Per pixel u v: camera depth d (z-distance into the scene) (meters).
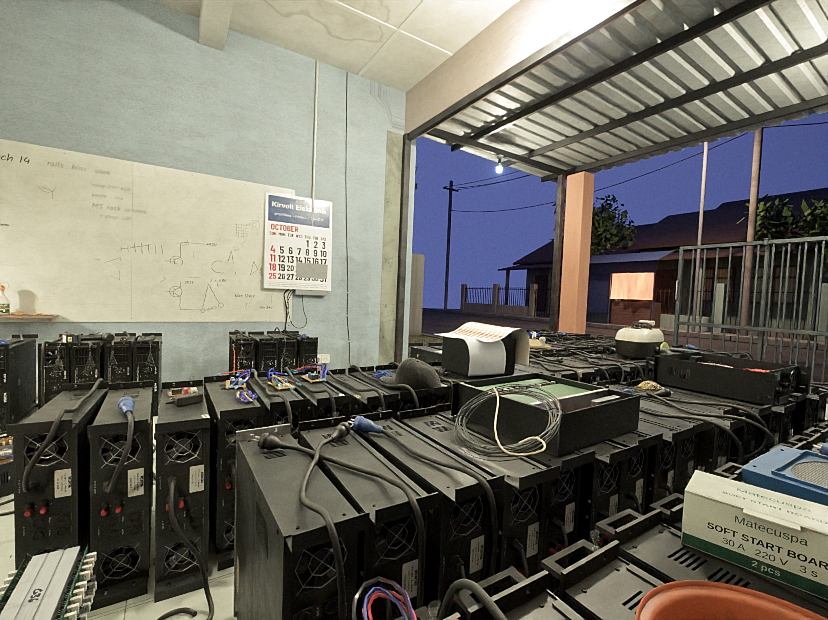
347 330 4.137
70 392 1.385
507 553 0.871
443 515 0.797
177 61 3.189
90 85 2.907
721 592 0.432
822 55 3.037
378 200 4.238
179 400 1.268
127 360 2.513
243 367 2.884
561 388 1.371
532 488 0.921
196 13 3.196
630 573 0.574
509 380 1.446
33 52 2.730
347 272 4.087
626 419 1.186
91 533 1.052
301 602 0.650
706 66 3.411
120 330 3.097
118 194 3.032
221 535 1.236
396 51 3.604
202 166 3.332
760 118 4.092
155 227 3.174
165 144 3.181
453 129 5.041
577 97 4.063
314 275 3.858
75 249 2.915
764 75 3.339
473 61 3.361
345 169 4.017
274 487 0.783
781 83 3.599
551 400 1.122
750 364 1.987
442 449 1.006
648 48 3.227
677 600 0.423
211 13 2.895
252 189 3.548
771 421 1.552
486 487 0.771
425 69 3.874
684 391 1.819
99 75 2.931
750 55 3.230
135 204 3.094
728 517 0.602
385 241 4.310
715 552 0.614
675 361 1.876
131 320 3.126
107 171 2.987
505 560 0.869
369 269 4.230
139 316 3.153
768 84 3.595
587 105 4.251
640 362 2.675
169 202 3.215
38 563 0.875
